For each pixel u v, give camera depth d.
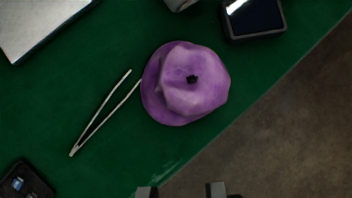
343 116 1.242
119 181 0.399
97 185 0.396
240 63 0.410
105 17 0.392
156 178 0.403
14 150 0.384
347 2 0.425
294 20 0.416
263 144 1.207
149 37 0.398
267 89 0.417
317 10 0.420
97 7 0.390
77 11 0.365
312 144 1.229
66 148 0.391
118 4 0.393
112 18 0.392
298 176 1.227
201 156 1.184
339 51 1.233
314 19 0.419
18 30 0.358
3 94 0.381
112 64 0.394
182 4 0.353
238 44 0.409
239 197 0.113
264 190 1.213
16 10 0.357
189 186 1.183
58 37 0.386
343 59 1.235
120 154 0.398
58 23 0.363
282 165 1.218
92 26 0.390
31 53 0.377
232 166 1.197
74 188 0.393
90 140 0.394
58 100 0.389
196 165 1.183
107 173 0.397
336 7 0.423
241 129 1.197
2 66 0.380
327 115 1.233
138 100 0.398
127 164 0.399
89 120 0.393
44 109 0.387
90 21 0.390
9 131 0.383
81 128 0.392
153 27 0.398
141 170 0.401
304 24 0.418
